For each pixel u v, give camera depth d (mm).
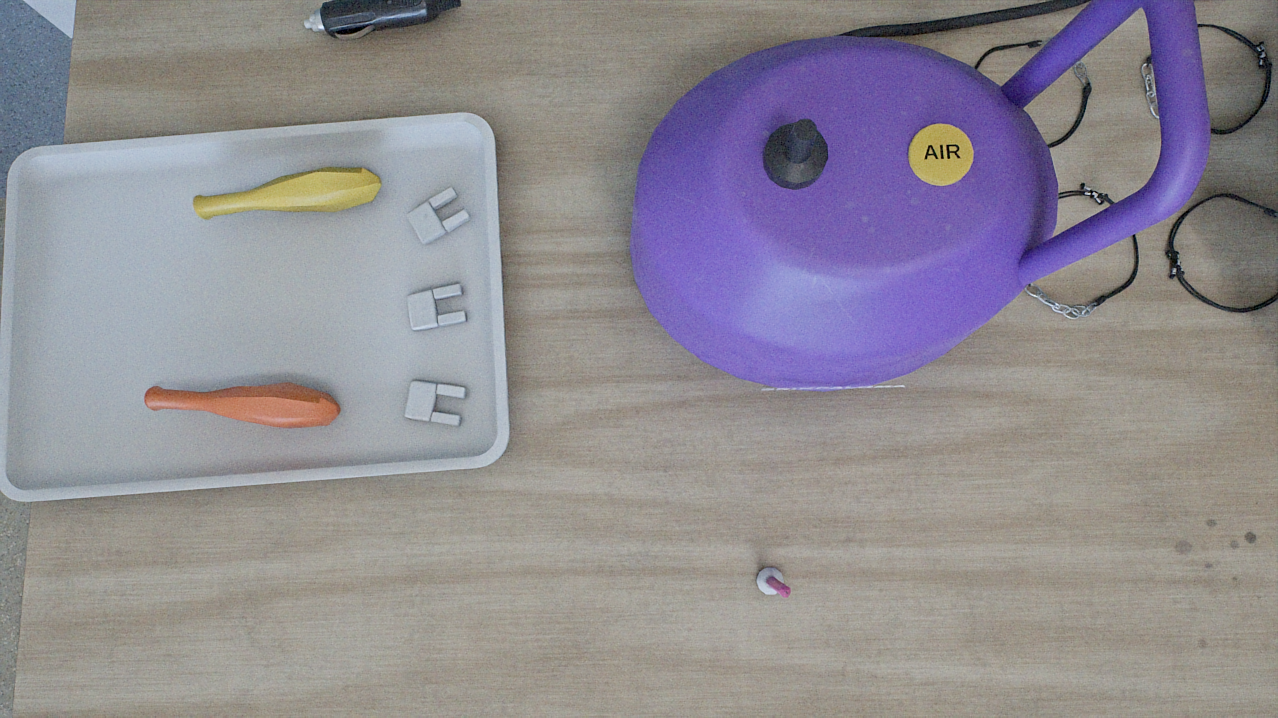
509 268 513
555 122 527
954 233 355
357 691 477
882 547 482
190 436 499
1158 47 292
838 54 369
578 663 476
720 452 492
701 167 369
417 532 490
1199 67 286
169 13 545
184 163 524
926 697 469
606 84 530
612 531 487
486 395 497
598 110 527
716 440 494
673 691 472
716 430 494
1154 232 506
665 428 495
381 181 506
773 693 471
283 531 492
